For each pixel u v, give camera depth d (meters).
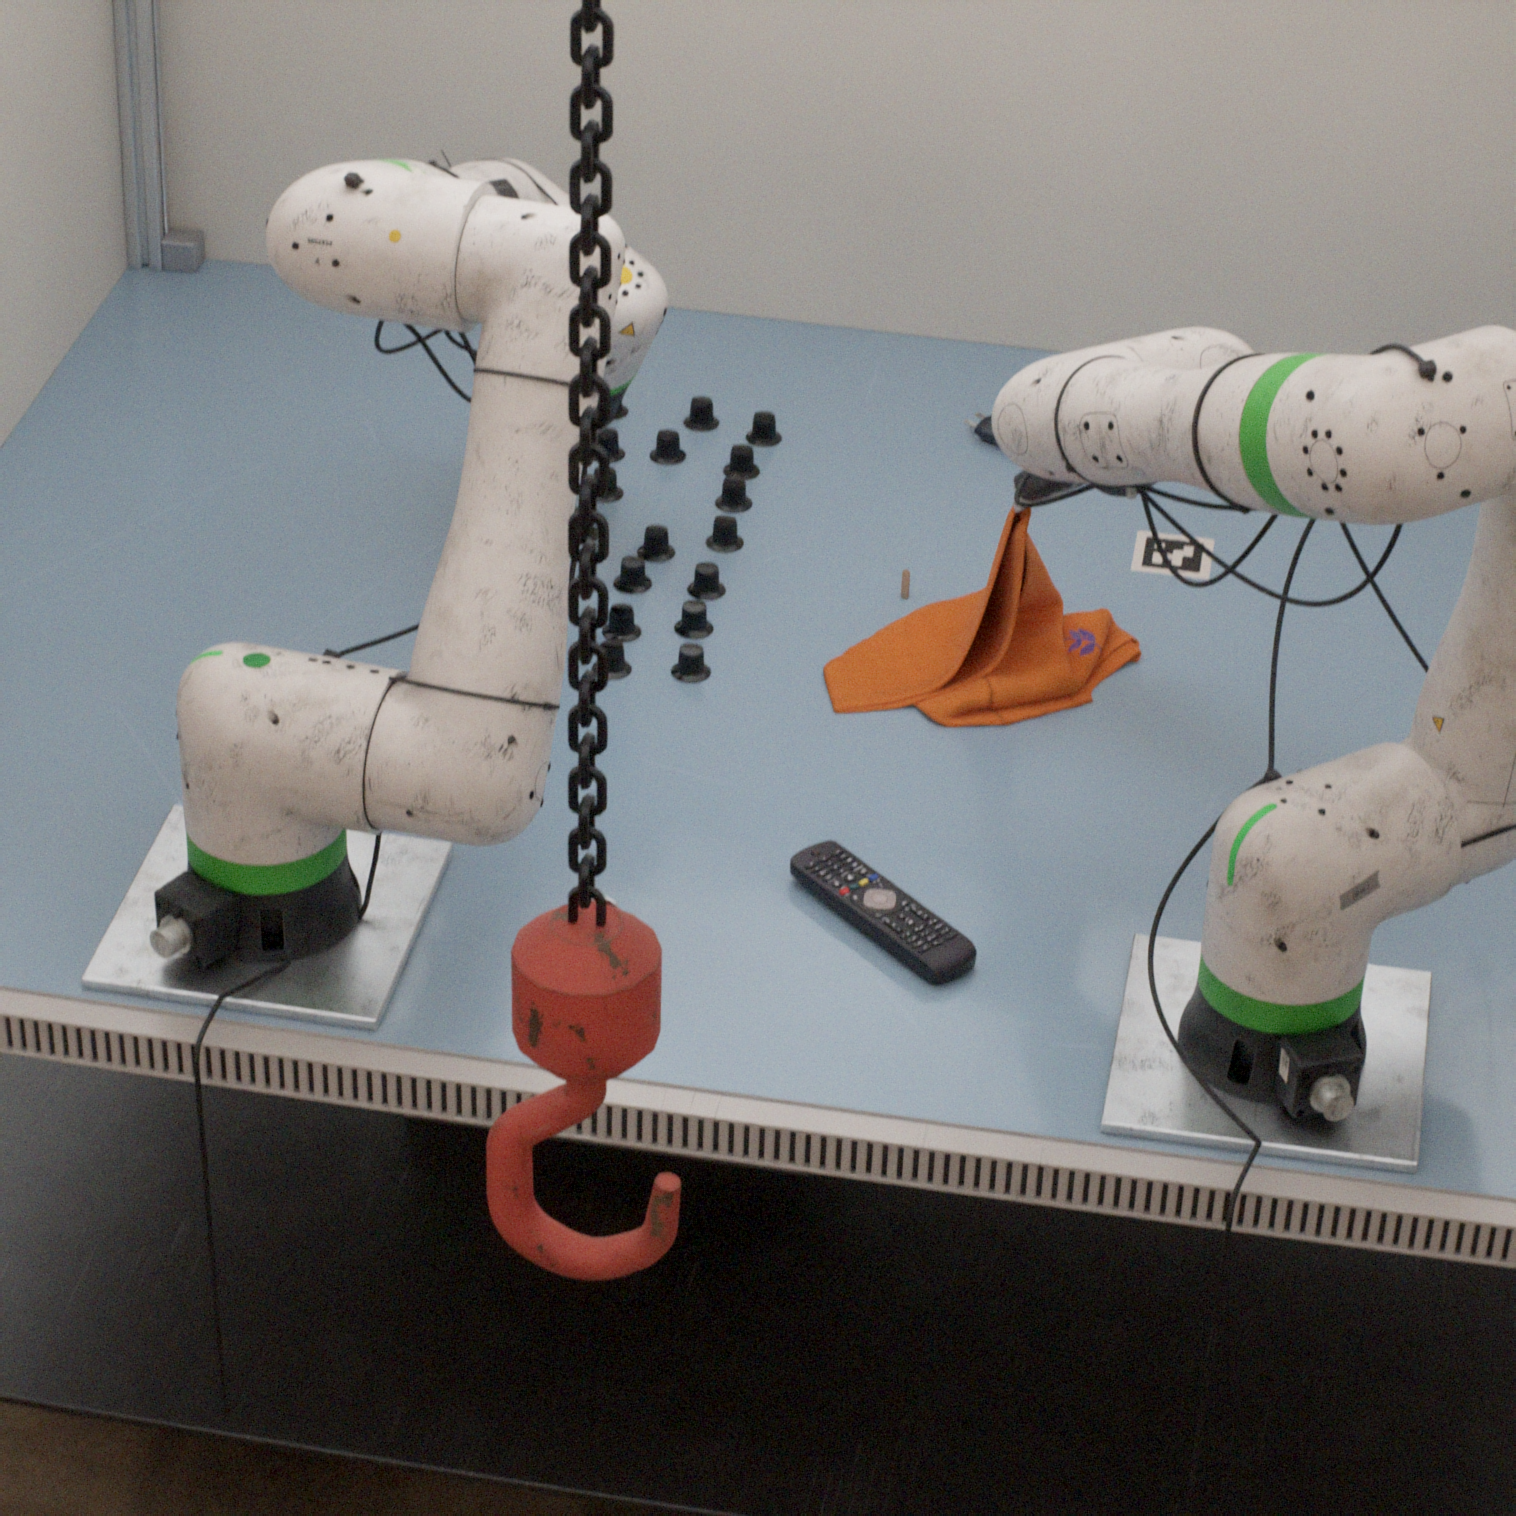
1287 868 2.978
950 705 3.545
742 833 3.399
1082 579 3.764
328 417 3.984
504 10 4.035
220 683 3.109
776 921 3.295
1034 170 4.028
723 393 4.048
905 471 3.925
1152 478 3.030
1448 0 3.833
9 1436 3.802
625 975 1.664
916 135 4.031
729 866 3.358
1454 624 3.011
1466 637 2.994
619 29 4.024
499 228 3.071
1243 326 4.085
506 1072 3.123
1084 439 3.053
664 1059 3.138
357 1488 3.763
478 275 3.072
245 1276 3.680
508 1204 1.764
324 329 4.142
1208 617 3.714
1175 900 3.335
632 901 3.313
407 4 4.051
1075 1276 3.715
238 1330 3.617
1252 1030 3.070
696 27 4.006
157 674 3.581
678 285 4.184
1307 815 2.992
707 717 3.547
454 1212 3.767
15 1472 3.761
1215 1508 3.460
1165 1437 3.535
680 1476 3.478
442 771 3.068
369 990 3.181
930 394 4.059
